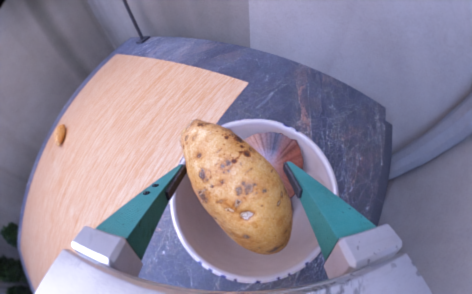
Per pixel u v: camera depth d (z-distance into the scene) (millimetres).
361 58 312
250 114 346
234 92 373
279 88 373
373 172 277
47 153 370
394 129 410
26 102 356
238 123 211
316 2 250
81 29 529
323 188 69
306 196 69
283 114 341
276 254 186
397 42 201
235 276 141
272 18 355
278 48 445
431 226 206
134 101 396
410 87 262
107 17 558
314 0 247
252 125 214
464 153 141
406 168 379
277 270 147
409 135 374
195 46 483
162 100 383
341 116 334
